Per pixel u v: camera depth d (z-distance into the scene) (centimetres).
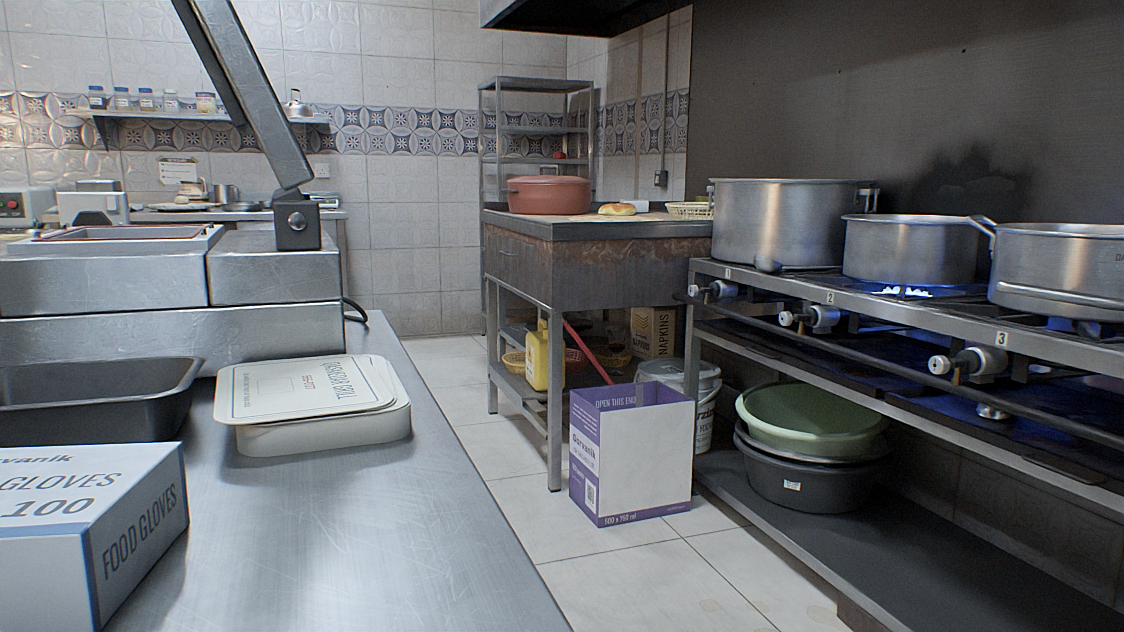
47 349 66.3
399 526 44.9
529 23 400.3
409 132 461.6
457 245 486.3
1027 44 182.5
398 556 41.4
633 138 398.5
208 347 71.2
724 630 176.3
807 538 199.1
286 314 73.2
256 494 49.2
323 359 72.2
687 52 338.9
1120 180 164.0
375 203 462.8
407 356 86.2
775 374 276.3
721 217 225.8
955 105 203.3
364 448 57.5
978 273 199.6
